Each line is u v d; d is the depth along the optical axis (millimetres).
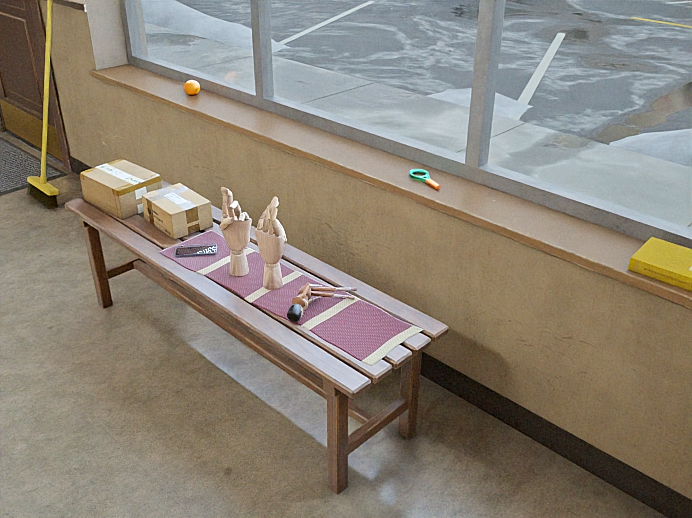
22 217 3524
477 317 2158
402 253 2297
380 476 2035
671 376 1747
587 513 1917
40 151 4329
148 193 2474
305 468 2061
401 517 1906
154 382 2401
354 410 2060
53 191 3554
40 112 4141
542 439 2139
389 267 2369
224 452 2116
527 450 2128
